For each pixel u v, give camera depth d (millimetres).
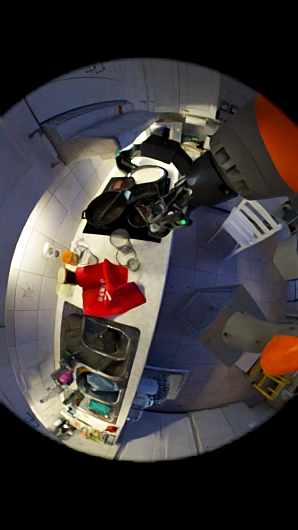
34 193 136
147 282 555
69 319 561
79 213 671
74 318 608
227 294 1272
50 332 484
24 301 333
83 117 108
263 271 1255
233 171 67
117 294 490
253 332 281
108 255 614
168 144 91
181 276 1417
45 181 150
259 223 621
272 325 229
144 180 611
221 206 1540
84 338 650
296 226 1073
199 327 1094
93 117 130
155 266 572
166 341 1208
